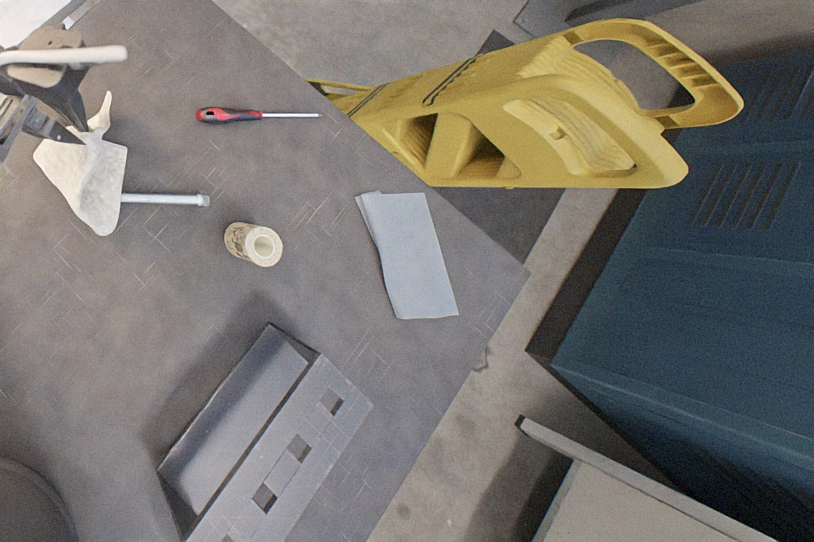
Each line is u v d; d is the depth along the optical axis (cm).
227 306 43.0
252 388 40.7
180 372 41.2
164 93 49.3
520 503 112.0
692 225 113.3
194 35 51.6
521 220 132.7
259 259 39.7
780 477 82.3
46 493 37.1
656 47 65.7
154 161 47.0
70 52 18.6
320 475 32.1
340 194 46.6
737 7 136.7
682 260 109.4
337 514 38.4
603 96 60.0
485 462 114.4
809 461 75.2
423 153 97.2
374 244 45.2
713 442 89.0
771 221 102.0
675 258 110.8
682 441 95.9
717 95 63.3
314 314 43.1
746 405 84.3
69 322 42.2
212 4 52.9
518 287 44.4
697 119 66.2
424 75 98.7
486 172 85.1
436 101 82.7
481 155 91.0
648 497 90.5
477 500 111.9
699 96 64.1
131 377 41.0
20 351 41.3
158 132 48.0
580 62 72.5
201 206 44.1
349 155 47.9
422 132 98.6
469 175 87.8
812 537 86.9
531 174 74.7
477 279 44.5
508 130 73.3
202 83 49.8
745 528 79.3
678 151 130.3
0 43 52.9
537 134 69.7
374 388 41.3
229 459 39.0
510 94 69.4
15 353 41.3
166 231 44.9
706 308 99.1
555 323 121.6
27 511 33.1
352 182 47.0
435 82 90.8
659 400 93.8
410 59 147.9
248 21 150.3
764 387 84.3
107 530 37.5
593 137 68.6
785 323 88.5
